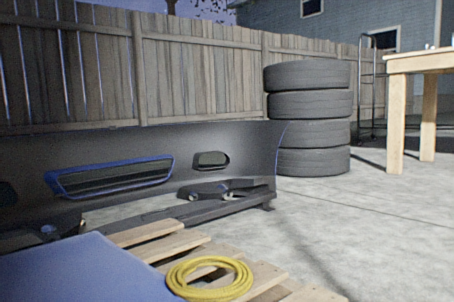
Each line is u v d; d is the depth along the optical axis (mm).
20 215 1501
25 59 3515
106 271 801
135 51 4184
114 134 1816
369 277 962
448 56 1908
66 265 843
